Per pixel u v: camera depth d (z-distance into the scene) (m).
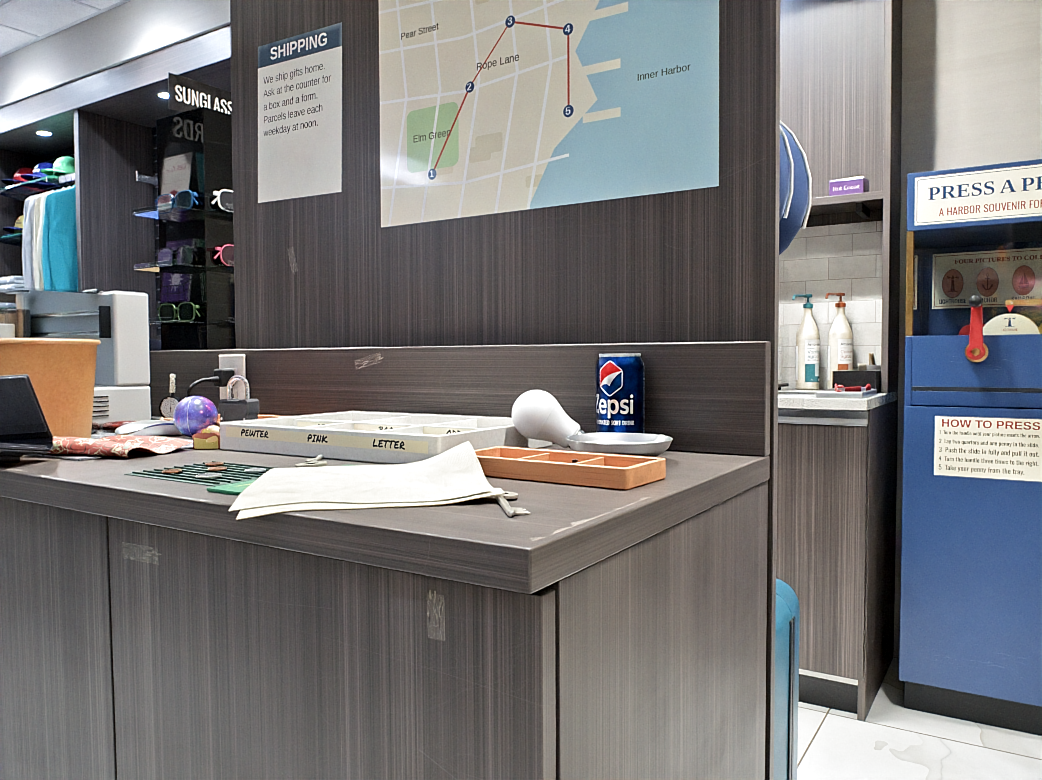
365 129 1.311
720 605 0.815
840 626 2.217
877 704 2.322
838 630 2.220
